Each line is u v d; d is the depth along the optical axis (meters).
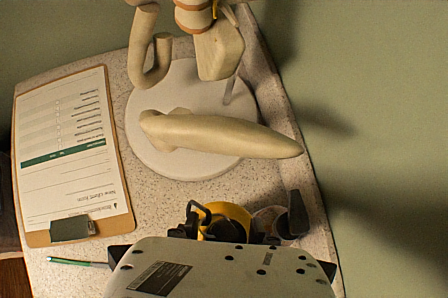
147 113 0.364
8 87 0.492
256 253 0.139
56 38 0.437
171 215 0.447
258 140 0.194
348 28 0.242
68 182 0.441
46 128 0.466
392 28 0.183
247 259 0.129
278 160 0.479
